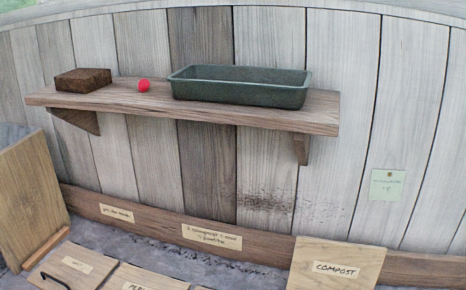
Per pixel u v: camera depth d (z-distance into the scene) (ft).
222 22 1.997
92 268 2.570
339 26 1.710
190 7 2.034
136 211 2.897
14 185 2.454
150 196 2.926
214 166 2.502
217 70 2.020
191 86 1.767
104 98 1.999
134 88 2.142
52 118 3.053
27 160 2.571
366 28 1.644
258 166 2.346
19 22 2.702
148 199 2.955
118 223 3.091
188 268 2.604
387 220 2.082
